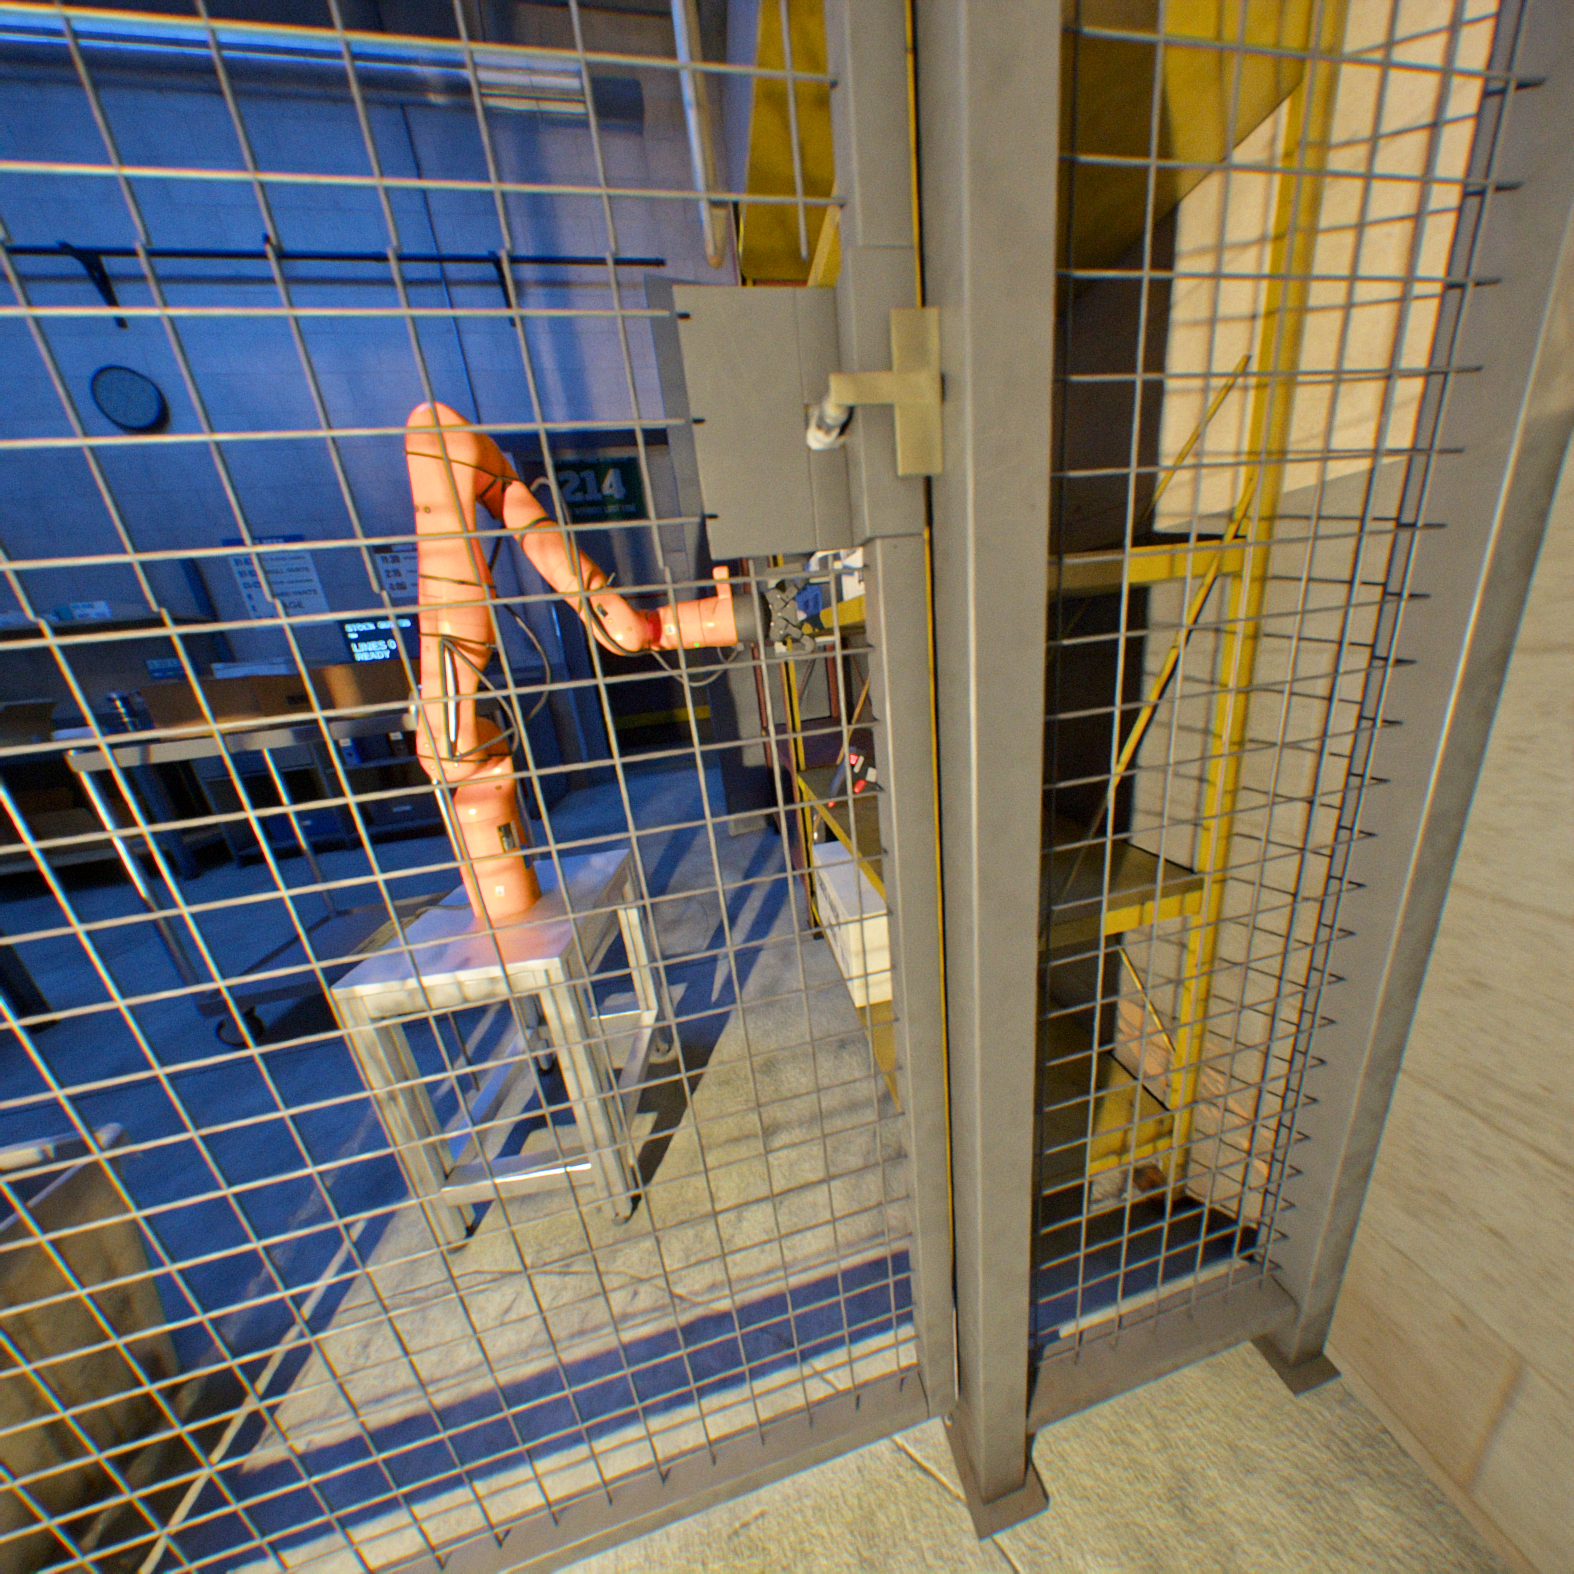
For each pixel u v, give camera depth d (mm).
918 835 315
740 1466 442
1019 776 282
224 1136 981
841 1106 893
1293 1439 488
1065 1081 753
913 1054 358
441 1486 519
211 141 2450
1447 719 343
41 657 2789
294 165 2528
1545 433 299
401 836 2829
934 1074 366
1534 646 331
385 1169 874
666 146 2804
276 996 1198
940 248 231
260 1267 743
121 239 2468
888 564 270
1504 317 295
